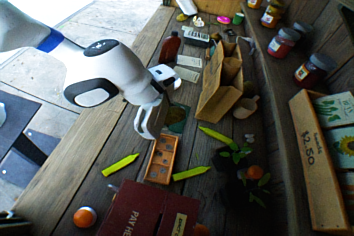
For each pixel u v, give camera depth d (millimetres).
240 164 477
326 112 291
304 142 273
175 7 1613
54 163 534
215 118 662
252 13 821
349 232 136
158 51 1069
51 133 1422
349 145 221
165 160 553
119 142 615
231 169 469
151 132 405
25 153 934
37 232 361
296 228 176
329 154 234
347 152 216
